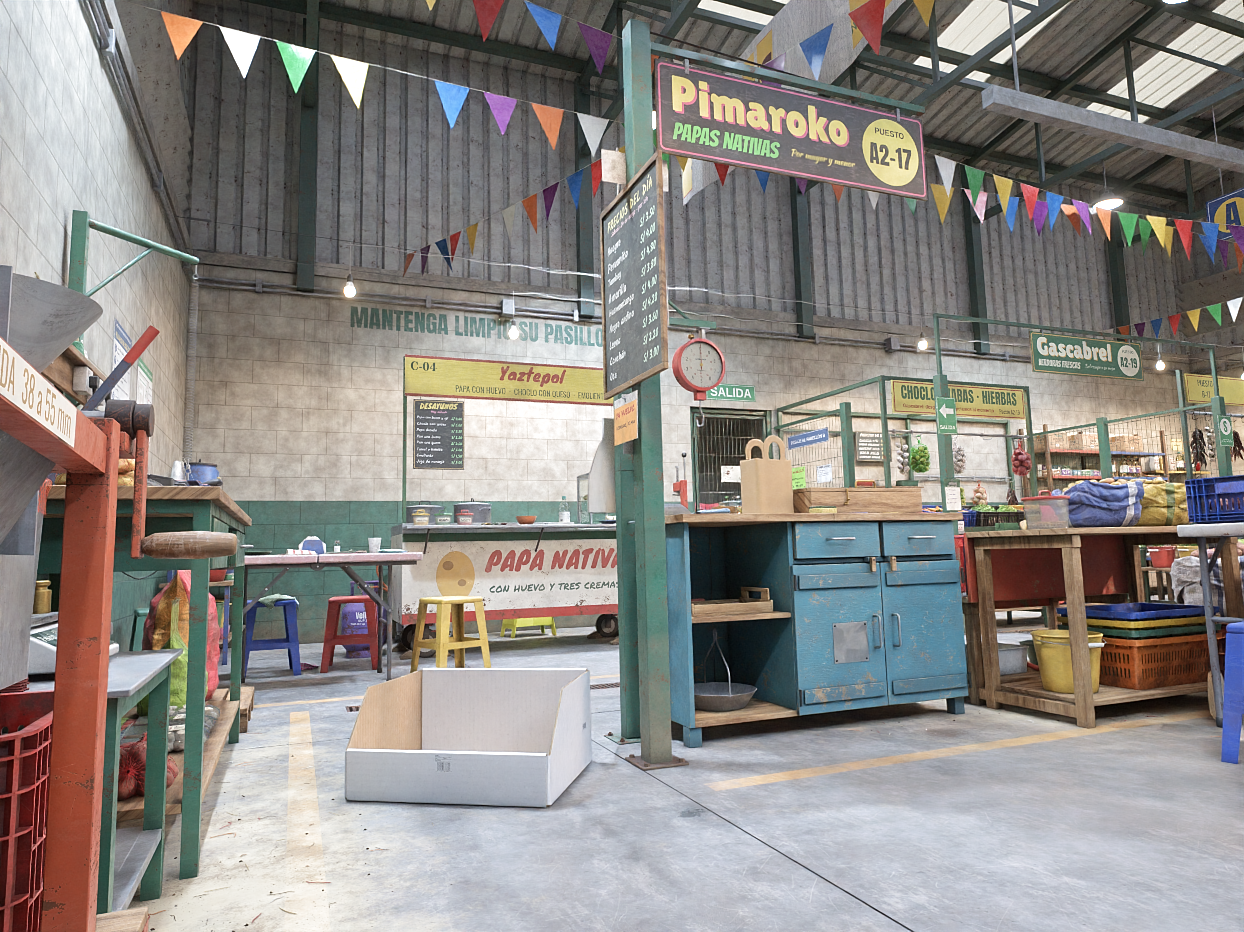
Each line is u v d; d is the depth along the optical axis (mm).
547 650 5842
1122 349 7379
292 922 1533
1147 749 2653
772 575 3151
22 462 750
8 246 2553
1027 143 10200
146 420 948
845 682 3056
